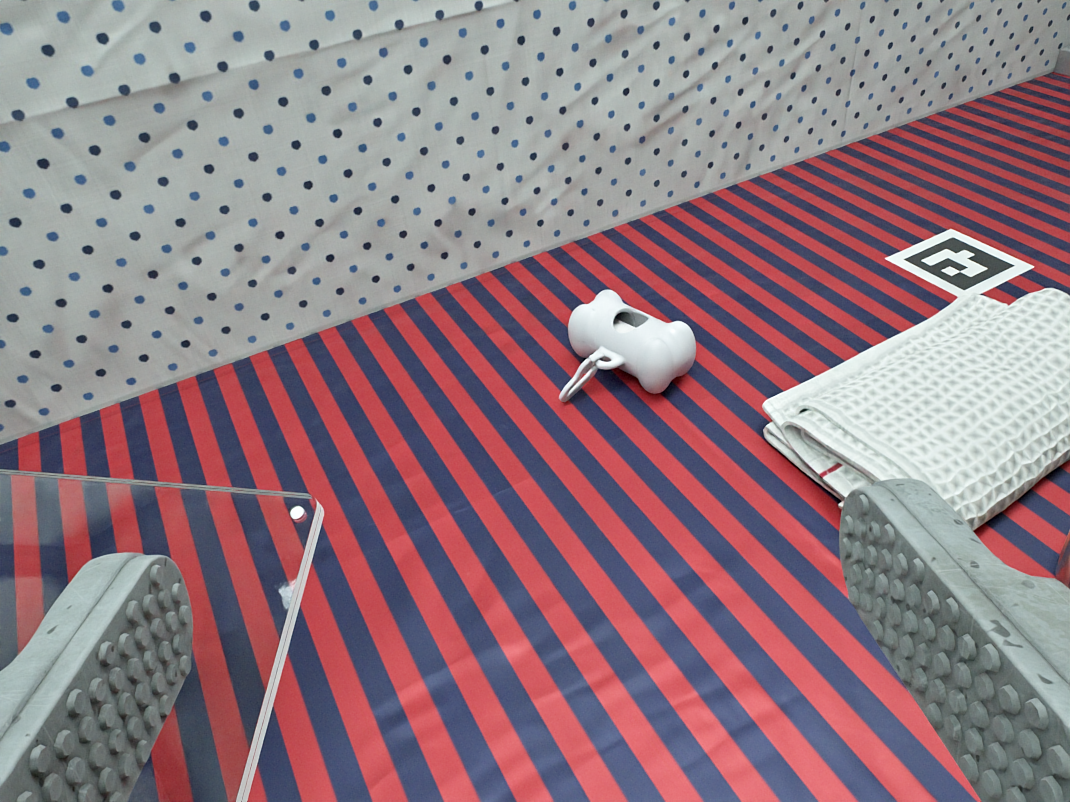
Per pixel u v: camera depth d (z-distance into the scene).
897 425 0.454
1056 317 0.500
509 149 0.636
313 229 0.595
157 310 0.572
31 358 0.548
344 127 0.565
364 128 0.572
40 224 0.507
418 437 0.537
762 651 0.396
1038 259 0.632
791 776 0.350
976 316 0.553
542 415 0.543
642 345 0.529
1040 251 0.640
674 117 0.696
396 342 0.622
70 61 0.469
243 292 0.595
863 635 0.398
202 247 0.563
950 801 0.336
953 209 0.701
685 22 0.651
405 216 0.625
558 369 0.579
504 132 0.626
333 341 0.631
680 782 0.352
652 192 0.729
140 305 0.564
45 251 0.517
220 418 0.571
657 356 0.521
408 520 0.482
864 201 0.725
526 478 0.500
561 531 0.465
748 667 0.390
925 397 0.469
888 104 0.814
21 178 0.489
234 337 0.611
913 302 0.603
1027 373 0.472
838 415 0.464
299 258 0.602
